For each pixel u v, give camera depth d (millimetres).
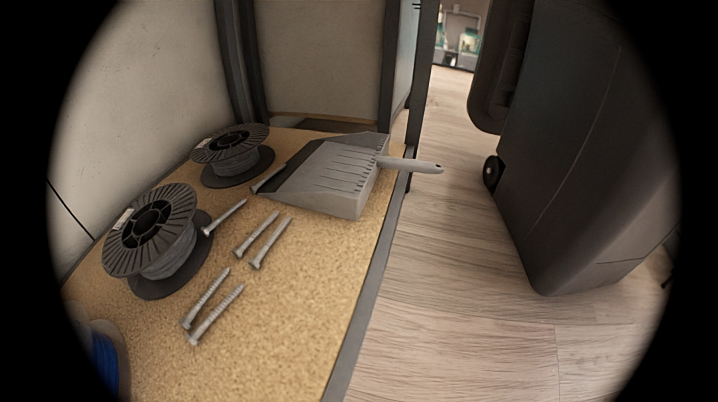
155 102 348
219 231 299
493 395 240
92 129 203
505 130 574
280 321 208
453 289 415
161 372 127
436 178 726
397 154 499
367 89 609
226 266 254
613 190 203
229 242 285
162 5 235
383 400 254
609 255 252
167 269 218
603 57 173
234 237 293
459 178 735
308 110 714
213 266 251
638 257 258
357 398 256
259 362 169
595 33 170
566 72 280
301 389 154
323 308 225
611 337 248
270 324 204
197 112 494
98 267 195
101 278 183
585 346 259
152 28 247
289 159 467
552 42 294
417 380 279
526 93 441
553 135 356
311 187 386
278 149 506
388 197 378
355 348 192
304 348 188
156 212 239
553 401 196
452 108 1478
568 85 283
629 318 262
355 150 498
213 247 275
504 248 496
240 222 317
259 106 706
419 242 513
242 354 172
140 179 362
